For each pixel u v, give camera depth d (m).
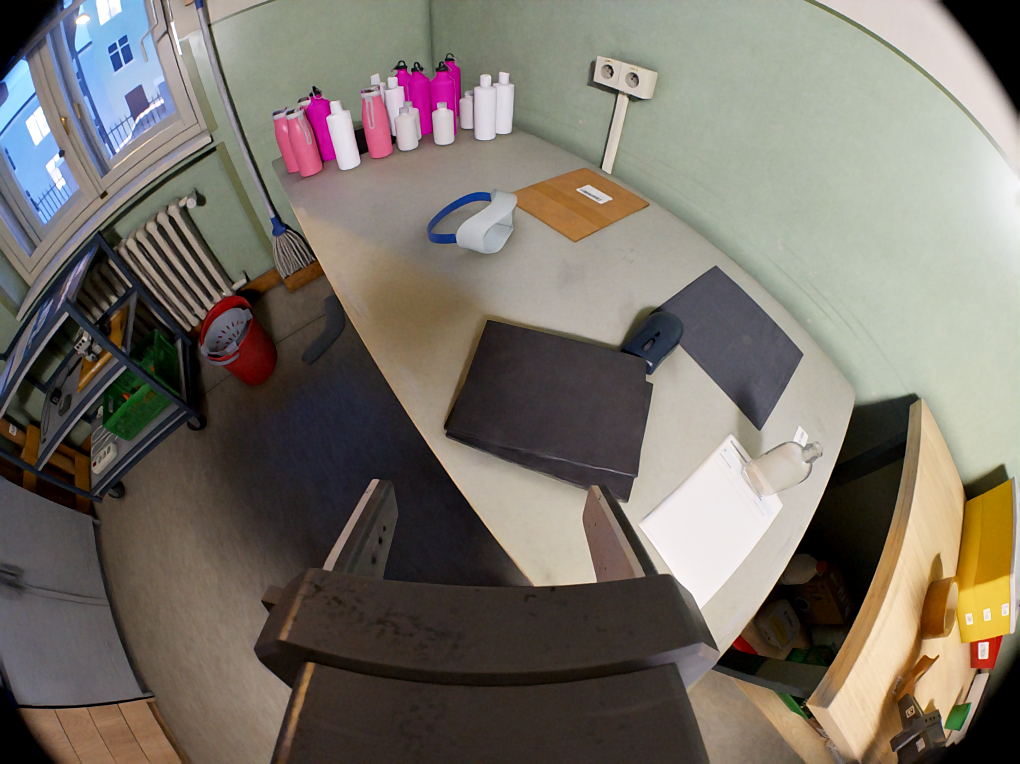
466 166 0.748
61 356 0.620
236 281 1.340
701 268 0.592
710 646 0.053
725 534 0.351
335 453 1.113
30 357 0.293
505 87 0.729
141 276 0.831
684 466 0.397
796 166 0.382
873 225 0.302
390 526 0.123
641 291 0.544
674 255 0.604
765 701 0.513
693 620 0.057
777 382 0.464
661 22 0.370
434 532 1.004
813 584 0.576
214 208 1.000
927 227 0.194
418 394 0.438
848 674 0.129
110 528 0.806
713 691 0.698
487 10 0.628
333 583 0.064
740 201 0.537
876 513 0.474
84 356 0.629
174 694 0.513
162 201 0.783
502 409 0.401
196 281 1.096
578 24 0.504
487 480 0.387
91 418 0.859
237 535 0.930
